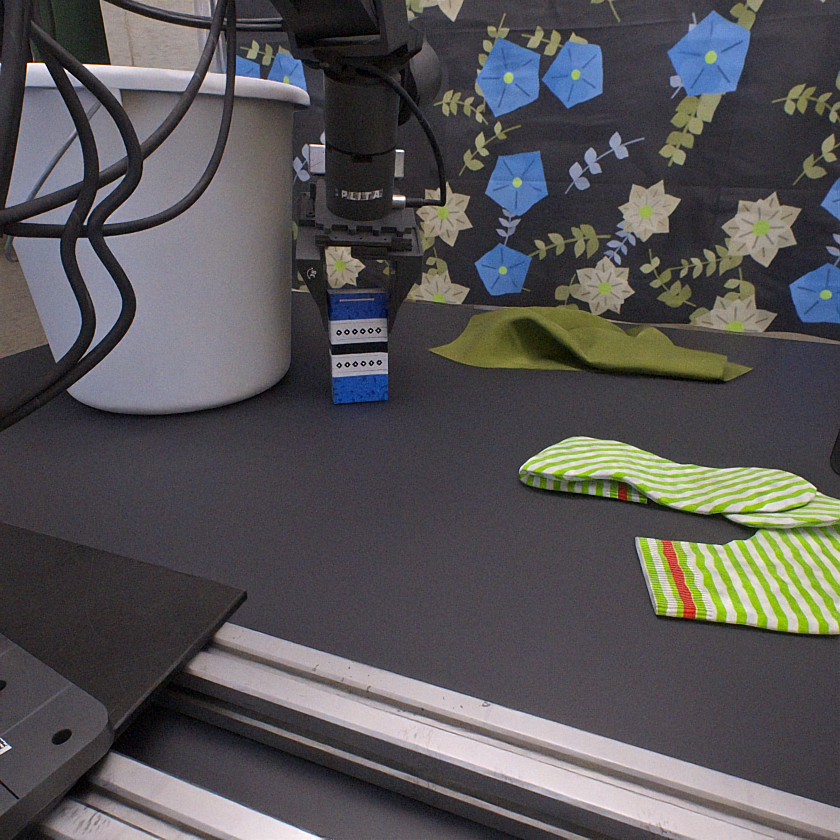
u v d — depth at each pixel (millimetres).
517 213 901
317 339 784
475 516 408
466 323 869
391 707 237
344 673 246
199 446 498
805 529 388
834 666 292
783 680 283
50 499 420
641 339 721
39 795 186
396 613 321
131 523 394
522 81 825
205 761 242
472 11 809
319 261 493
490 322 725
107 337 247
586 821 200
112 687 230
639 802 198
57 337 526
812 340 1064
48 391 239
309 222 522
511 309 705
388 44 401
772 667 291
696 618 316
